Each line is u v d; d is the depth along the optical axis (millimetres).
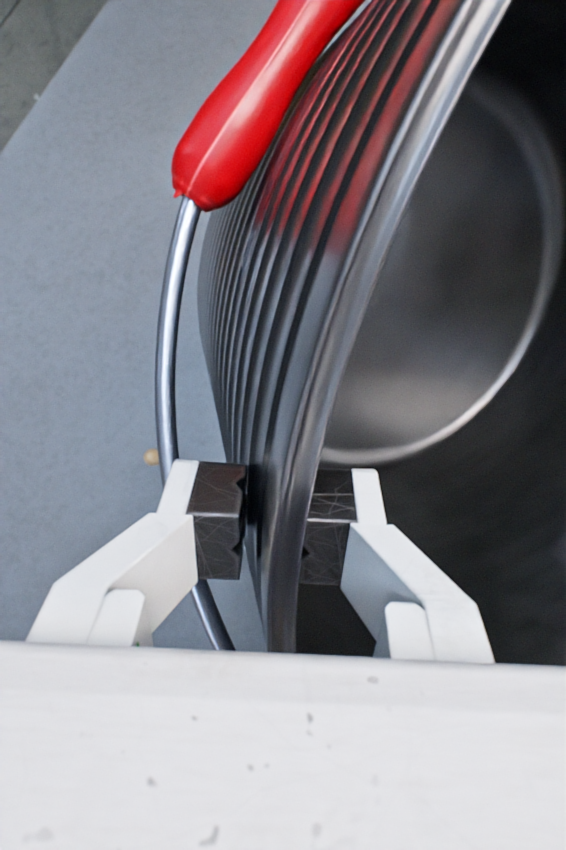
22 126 591
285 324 89
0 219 562
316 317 69
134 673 58
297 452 74
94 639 69
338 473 103
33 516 481
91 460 490
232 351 134
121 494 481
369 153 68
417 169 61
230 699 56
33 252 550
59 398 508
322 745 53
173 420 151
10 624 458
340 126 90
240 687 58
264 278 112
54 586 76
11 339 526
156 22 616
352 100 89
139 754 51
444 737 54
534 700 58
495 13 57
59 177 571
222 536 95
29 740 52
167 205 554
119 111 588
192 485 98
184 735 53
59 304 533
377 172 61
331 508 94
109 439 494
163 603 92
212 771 51
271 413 88
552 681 61
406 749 53
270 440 90
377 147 65
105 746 52
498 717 56
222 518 92
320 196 87
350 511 94
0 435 502
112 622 72
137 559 81
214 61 597
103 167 571
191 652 62
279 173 126
